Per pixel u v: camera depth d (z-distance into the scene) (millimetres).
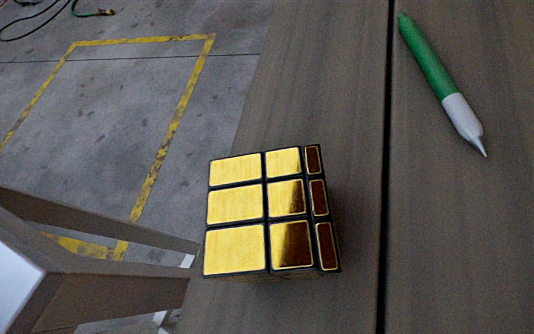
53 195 1383
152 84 1608
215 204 113
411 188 154
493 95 168
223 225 108
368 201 156
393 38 211
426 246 139
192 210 1156
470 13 202
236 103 1380
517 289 123
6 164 1582
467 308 124
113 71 1762
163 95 1539
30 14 2482
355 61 207
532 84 165
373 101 186
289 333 135
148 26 1915
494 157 151
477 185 147
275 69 222
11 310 144
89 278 179
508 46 182
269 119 200
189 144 1328
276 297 144
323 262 94
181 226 1133
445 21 204
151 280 241
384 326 131
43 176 1464
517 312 119
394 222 148
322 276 139
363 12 229
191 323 148
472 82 176
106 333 614
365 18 225
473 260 132
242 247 101
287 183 110
